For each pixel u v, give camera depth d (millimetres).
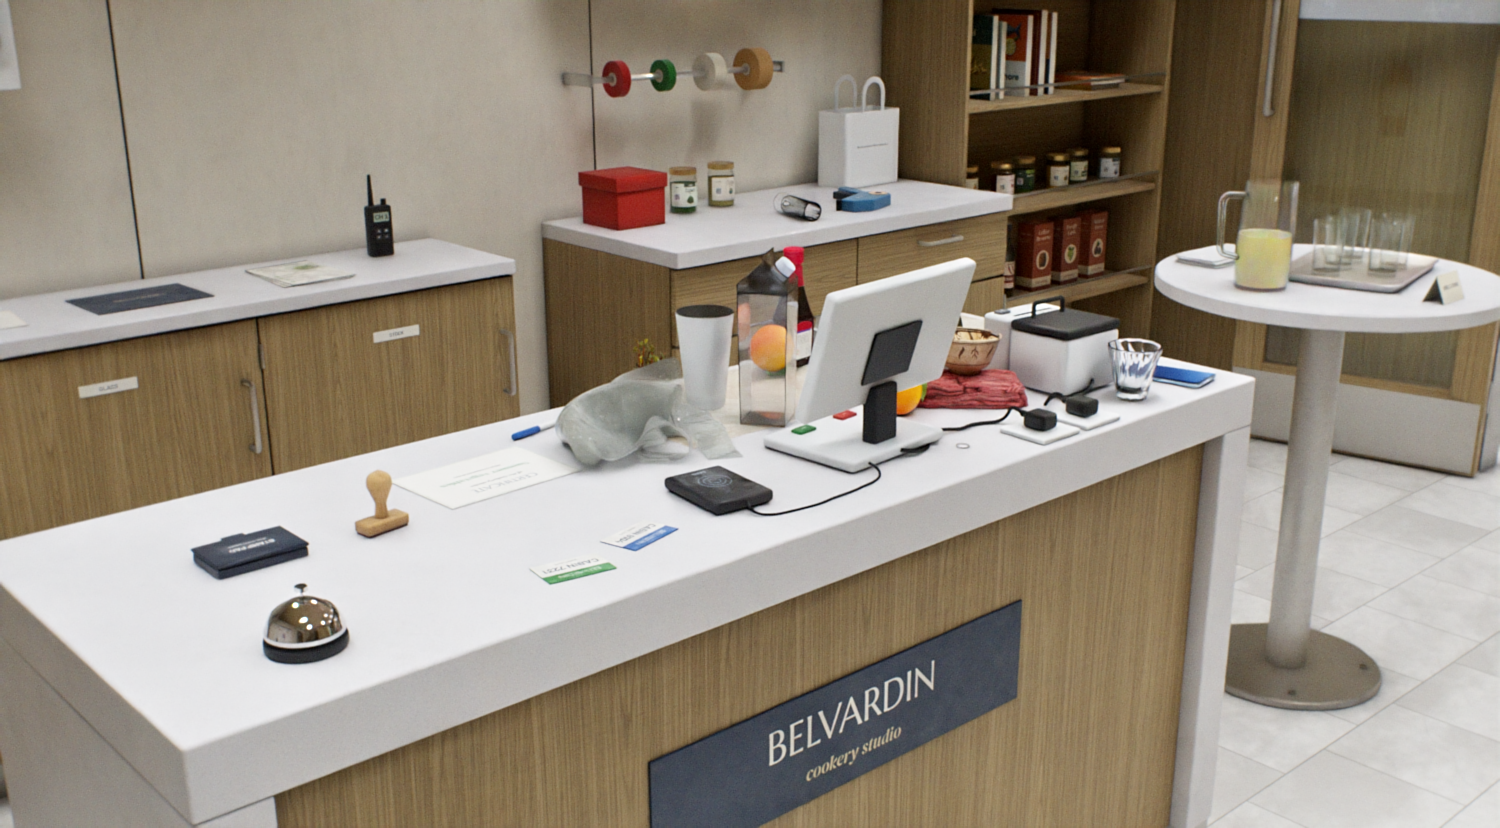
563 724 1718
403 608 1660
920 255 4124
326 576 1744
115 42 3128
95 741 1577
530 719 1684
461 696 1569
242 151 3359
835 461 2080
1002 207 4289
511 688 1611
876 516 1947
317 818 1527
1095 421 2263
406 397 3363
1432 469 4878
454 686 1561
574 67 3888
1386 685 3473
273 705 1450
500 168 3810
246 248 3415
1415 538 4320
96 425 2920
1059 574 2322
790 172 4474
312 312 3166
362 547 1826
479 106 3730
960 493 2054
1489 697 3417
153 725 1421
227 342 3057
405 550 1817
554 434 2240
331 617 1549
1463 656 3612
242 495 1998
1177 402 2385
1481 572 4088
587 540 1846
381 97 3551
